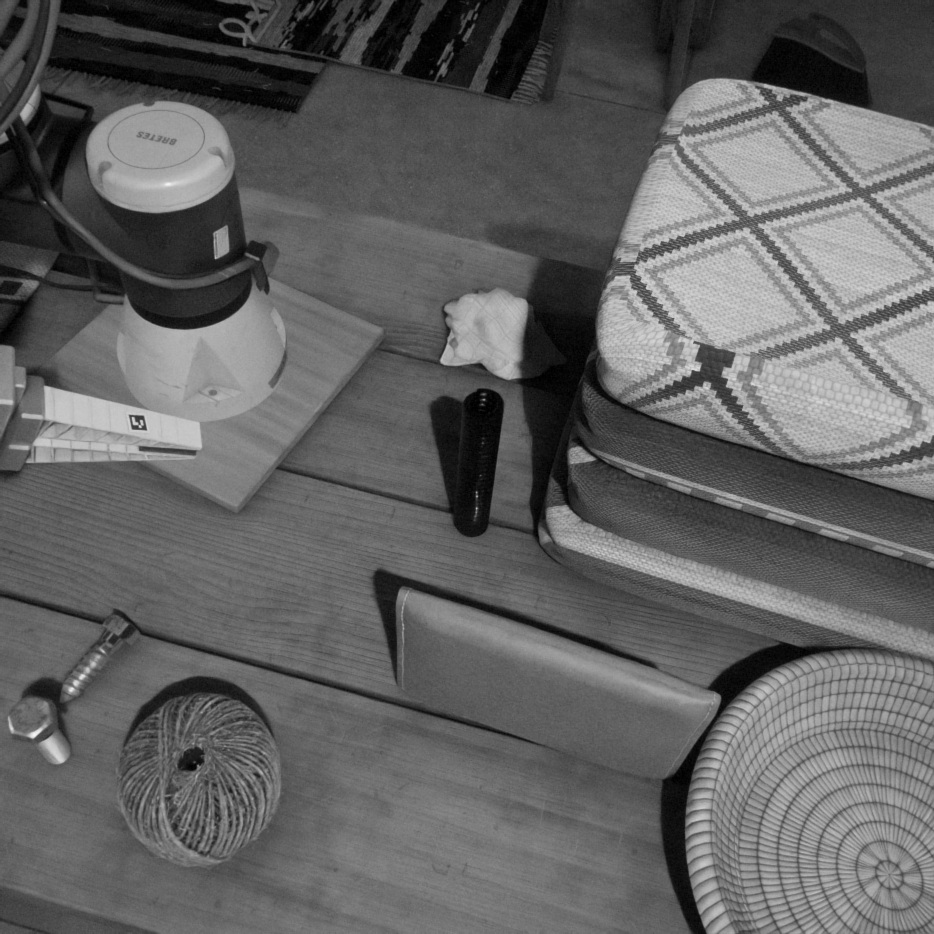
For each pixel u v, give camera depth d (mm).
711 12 2395
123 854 598
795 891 606
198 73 2224
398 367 831
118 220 643
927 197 641
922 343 568
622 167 2151
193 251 663
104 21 2311
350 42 2329
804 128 671
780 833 625
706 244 591
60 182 640
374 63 2293
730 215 608
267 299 795
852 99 2283
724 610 681
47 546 713
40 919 1049
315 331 832
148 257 661
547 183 2103
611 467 643
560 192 2089
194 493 747
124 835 604
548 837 622
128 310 731
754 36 2482
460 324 830
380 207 2023
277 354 779
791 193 631
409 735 652
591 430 622
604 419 602
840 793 643
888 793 645
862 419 530
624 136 2214
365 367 829
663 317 557
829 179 646
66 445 542
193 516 735
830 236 607
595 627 707
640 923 597
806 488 582
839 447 540
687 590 680
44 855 595
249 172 2055
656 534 645
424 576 721
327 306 849
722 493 601
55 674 659
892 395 540
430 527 745
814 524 596
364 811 623
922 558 590
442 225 2005
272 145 2110
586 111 2256
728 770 614
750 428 549
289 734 647
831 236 607
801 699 650
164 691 658
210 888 591
